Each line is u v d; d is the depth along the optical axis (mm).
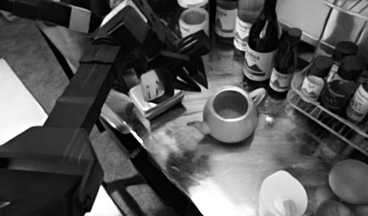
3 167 255
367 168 487
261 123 651
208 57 807
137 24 356
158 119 685
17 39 2479
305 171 571
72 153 234
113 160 1645
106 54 334
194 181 578
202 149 622
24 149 240
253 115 587
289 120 649
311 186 551
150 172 1063
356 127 593
